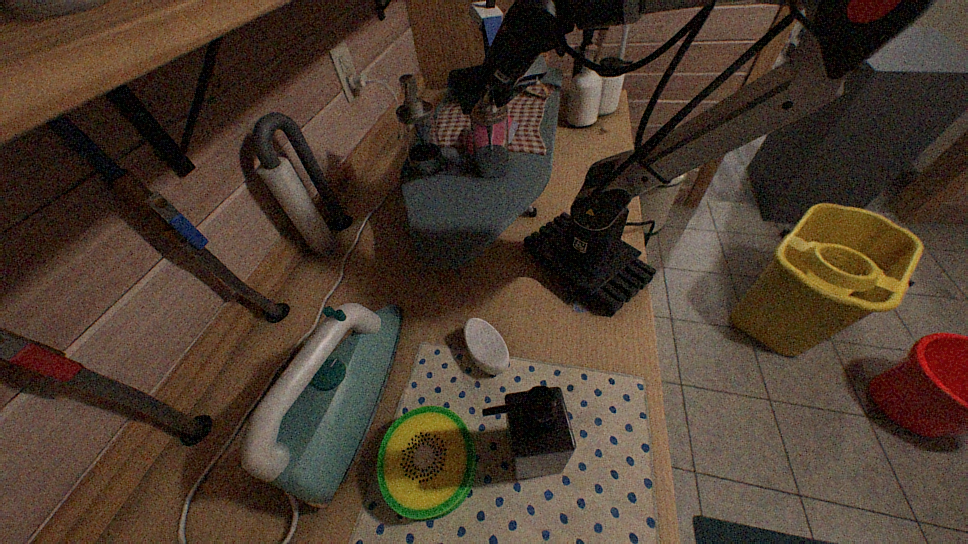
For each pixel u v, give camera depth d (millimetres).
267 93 583
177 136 455
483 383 486
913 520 1019
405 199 646
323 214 732
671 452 1188
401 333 552
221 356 535
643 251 618
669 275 1673
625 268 566
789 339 1295
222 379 527
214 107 498
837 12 239
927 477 1081
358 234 710
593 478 400
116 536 406
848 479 1096
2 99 152
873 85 1300
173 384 469
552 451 304
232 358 550
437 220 598
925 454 1120
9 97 154
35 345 310
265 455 342
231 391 513
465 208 612
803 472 1118
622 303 532
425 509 370
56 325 362
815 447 1160
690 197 1915
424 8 1008
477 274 618
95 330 395
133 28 194
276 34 587
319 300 611
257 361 542
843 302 1046
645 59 315
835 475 1105
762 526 1041
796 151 1663
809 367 1331
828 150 1507
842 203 1658
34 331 347
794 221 1800
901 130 1377
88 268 382
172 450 465
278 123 535
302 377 371
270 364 537
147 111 412
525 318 549
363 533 386
